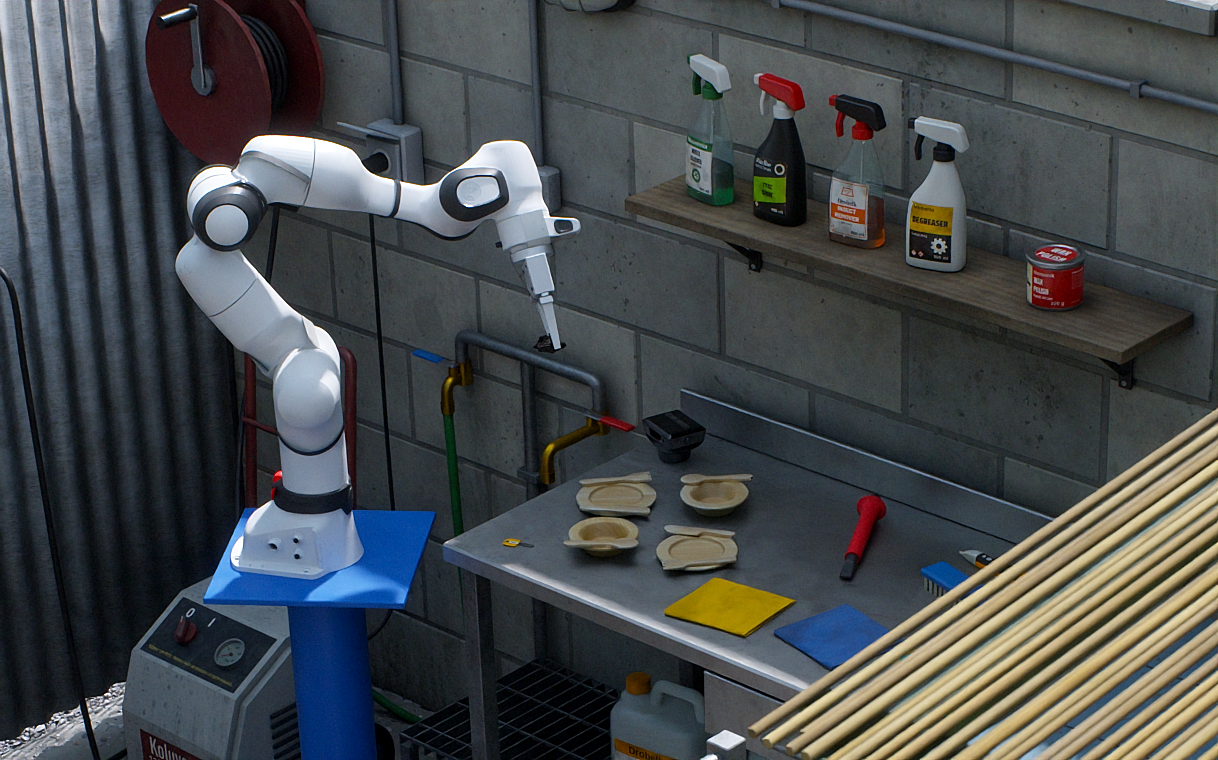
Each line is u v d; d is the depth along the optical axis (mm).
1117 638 2335
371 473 6602
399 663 6784
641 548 5446
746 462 5710
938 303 5112
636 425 6000
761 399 5750
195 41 6089
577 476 6170
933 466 5527
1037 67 5011
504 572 5408
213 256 5351
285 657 6228
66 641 6641
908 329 5446
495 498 6362
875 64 5264
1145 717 2241
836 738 2252
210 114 6174
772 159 5327
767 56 5419
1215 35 4770
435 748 6113
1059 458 5324
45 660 6635
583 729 6191
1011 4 5026
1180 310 5019
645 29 5591
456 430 6363
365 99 6166
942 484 5467
